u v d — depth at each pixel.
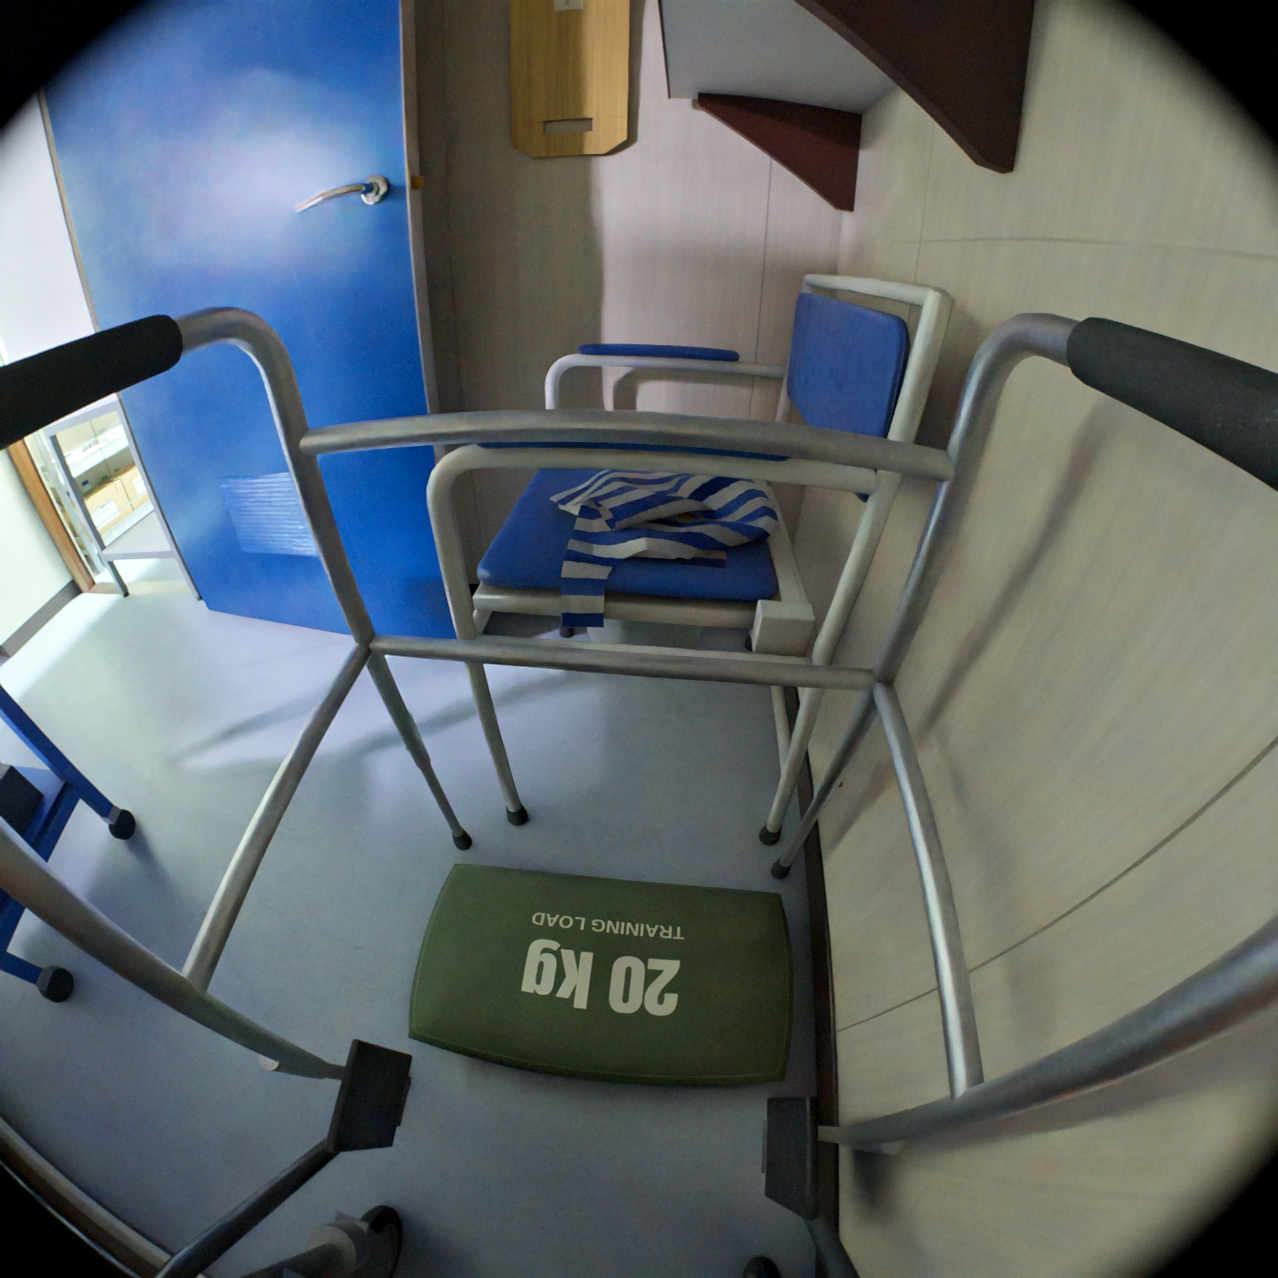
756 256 0.754
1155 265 0.150
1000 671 0.365
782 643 0.594
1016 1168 0.178
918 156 0.381
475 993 0.564
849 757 0.558
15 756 0.825
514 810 0.864
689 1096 0.543
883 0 0.168
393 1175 0.416
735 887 0.806
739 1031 0.538
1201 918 0.134
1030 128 0.203
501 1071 0.561
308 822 0.851
